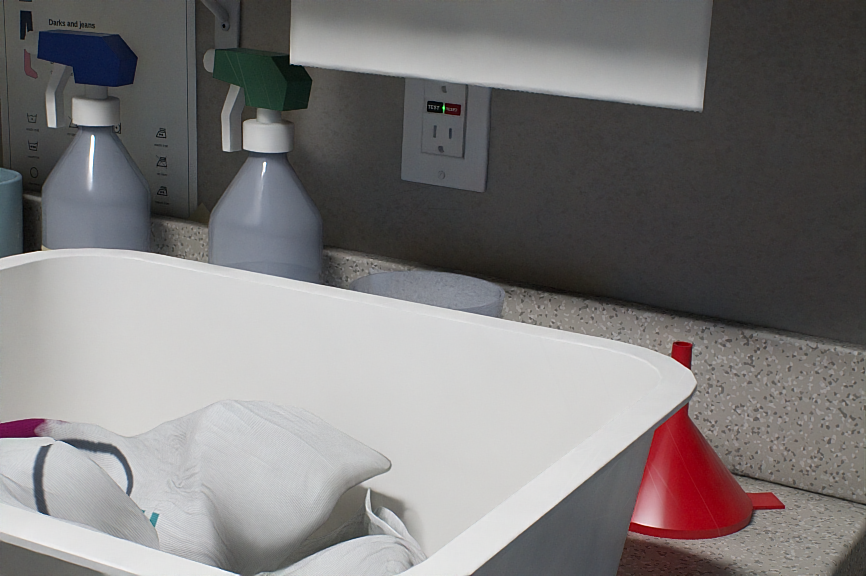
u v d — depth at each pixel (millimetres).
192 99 1159
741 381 951
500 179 1036
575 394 737
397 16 882
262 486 693
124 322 865
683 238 975
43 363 852
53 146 1245
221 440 702
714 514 868
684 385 675
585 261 1015
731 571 822
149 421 864
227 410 723
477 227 1053
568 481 552
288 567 678
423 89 1047
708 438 970
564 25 828
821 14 901
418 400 779
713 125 950
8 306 826
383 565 650
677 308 987
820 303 937
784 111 925
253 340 825
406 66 886
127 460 739
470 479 768
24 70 1244
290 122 1022
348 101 1088
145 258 859
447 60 871
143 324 860
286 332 814
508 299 1027
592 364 731
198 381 845
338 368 800
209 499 678
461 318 767
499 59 853
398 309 780
